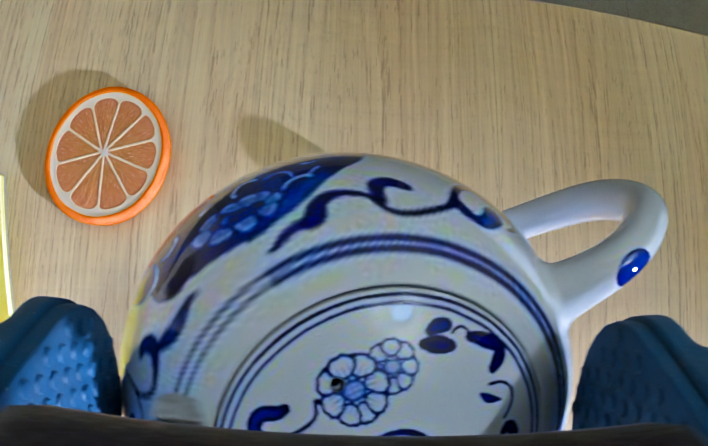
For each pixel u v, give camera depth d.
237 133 0.322
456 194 0.108
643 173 0.338
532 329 0.100
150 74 0.324
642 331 0.083
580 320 0.317
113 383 0.100
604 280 0.104
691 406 0.064
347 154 0.116
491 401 0.094
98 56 0.324
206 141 0.319
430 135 0.330
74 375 0.084
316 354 0.088
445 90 0.337
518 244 0.107
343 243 0.093
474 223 0.103
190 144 0.318
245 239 0.095
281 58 0.332
